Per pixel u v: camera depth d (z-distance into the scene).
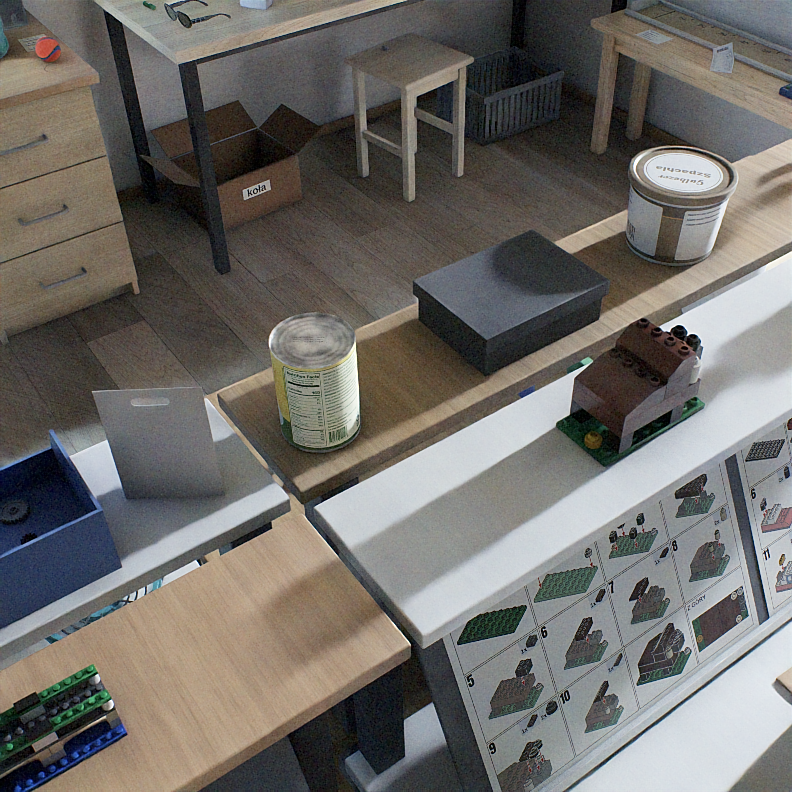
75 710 0.642
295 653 0.715
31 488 0.840
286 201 3.432
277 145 3.436
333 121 3.838
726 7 3.271
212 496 0.833
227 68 3.450
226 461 0.863
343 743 1.138
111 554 0.762
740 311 1.010
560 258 1.001
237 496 0.832
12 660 1.223
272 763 0.896
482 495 0.827
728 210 1.157
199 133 2.801
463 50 4.035
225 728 0.671
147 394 0.752
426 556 0.779
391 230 3.310
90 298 3.007
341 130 3.866
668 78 3.603
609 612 1.086
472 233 3.285
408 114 3.220
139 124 3.273
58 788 0.642
